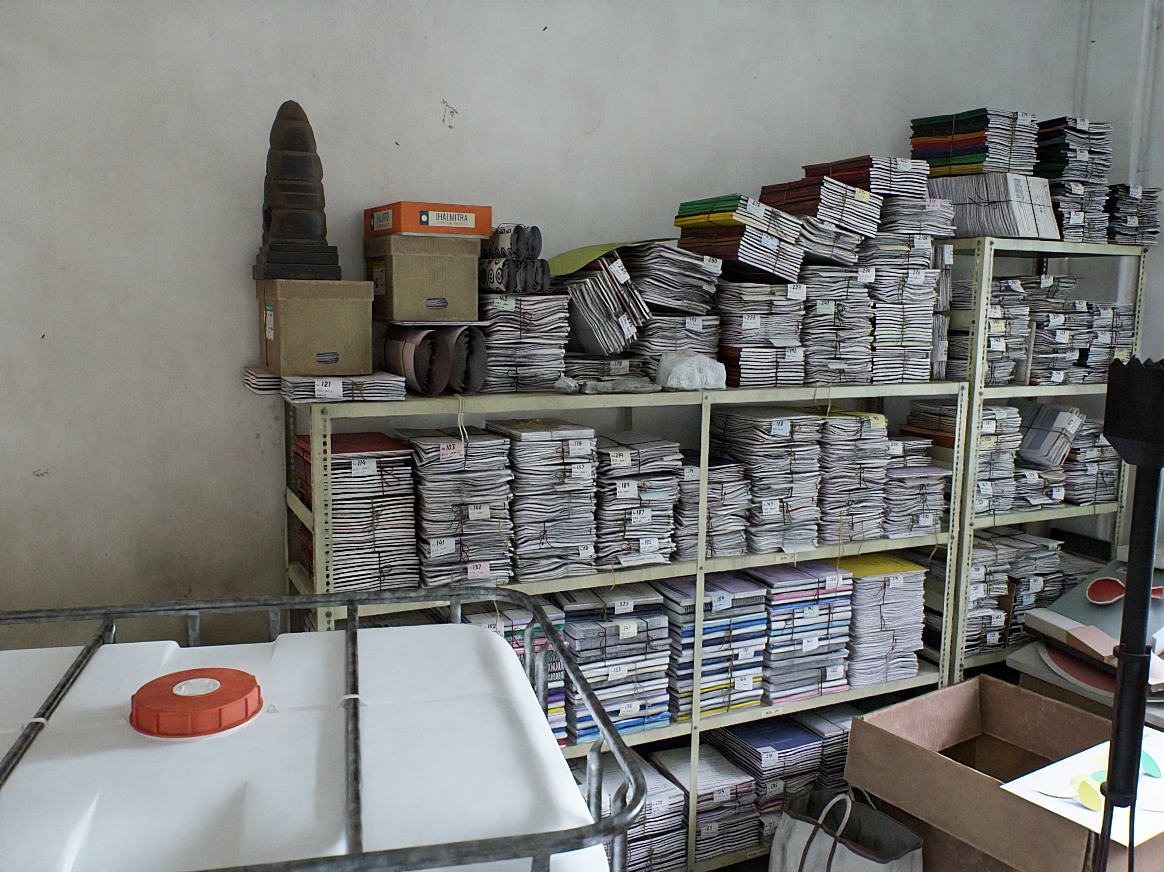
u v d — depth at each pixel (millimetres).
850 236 3078
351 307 2522
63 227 2526
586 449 2706
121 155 2561
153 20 2551
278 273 2460
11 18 2419
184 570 2764
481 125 2962
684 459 3068
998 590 3499
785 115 3422
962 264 3867
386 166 2857
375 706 1640
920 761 2810
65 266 2539
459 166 2950
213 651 1906
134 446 2666
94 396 2608
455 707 1641
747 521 3057
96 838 1257
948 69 3707
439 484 2535
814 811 3033
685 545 2913
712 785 3088
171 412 2695
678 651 2946
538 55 3010
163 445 2697
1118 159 3874
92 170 2537
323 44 2738
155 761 1438
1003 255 3895
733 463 2981
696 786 3006
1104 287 3954
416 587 2591
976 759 3426
